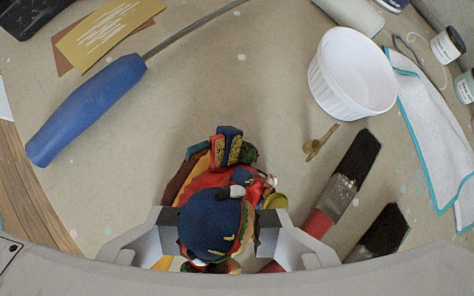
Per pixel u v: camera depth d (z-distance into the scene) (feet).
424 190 0.633
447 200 0.623
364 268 0.164
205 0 0.695
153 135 0.581
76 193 0.529
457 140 0.660
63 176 0.533
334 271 0.168
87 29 0.626
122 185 0.548
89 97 0.479
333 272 0.167
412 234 0.593
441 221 0.617
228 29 0.673
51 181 0.526
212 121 0.604
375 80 0.613
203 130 0.596
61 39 0.611
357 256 0.516
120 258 0.206
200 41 0.654
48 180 0.525
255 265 0.538
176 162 0.573
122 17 0.645
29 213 2.742
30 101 0.563
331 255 0.217
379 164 0.630
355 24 0.631
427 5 0.899
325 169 0.607
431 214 0.617
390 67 0.545
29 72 0.583
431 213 0.618
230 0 0.705
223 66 0.641
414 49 0.791
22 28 0.532
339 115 0.612
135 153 0.567
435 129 0.662
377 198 0.606
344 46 0.620
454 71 0.835
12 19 0.460
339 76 0.656
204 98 0.615
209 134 0.596
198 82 0.623
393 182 0.623
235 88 0.630
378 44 0.748
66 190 0.527
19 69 0.581
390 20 0.811
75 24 0.632
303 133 0.622
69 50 0.604
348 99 0.499
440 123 0.662
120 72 0.502
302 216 0.574
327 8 0.678
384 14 0.815
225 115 0.610
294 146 0.611
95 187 0.539
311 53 0.686
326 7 0.678
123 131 0.576
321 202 0.538
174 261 0.522
